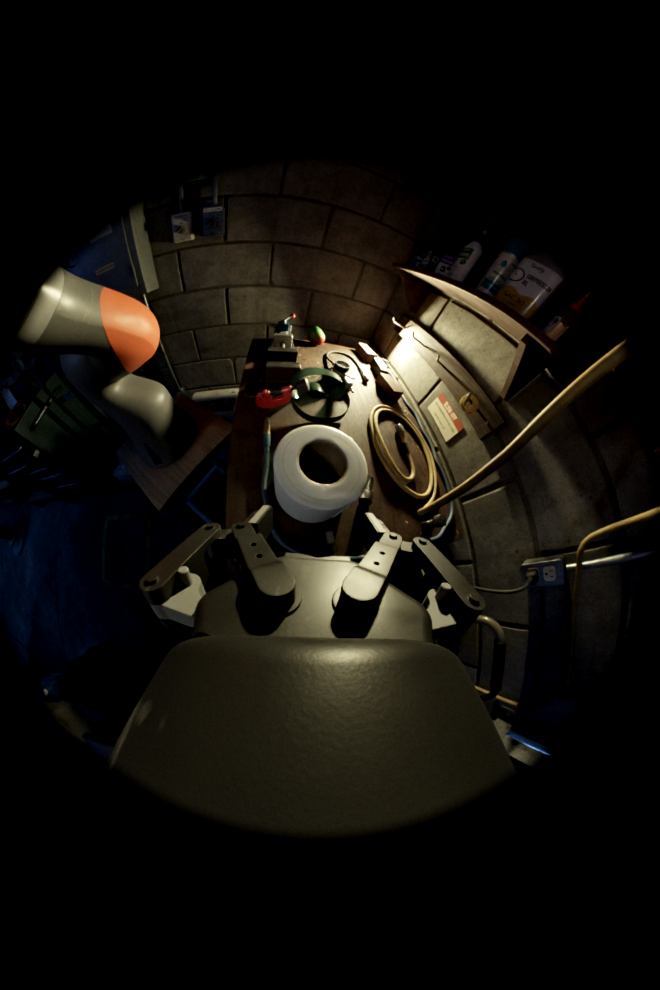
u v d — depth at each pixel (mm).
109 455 807
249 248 241
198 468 467
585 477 98
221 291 389
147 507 987
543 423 76
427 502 408
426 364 474
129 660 466
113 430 834
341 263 350
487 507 352
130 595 733
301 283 435
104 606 607
